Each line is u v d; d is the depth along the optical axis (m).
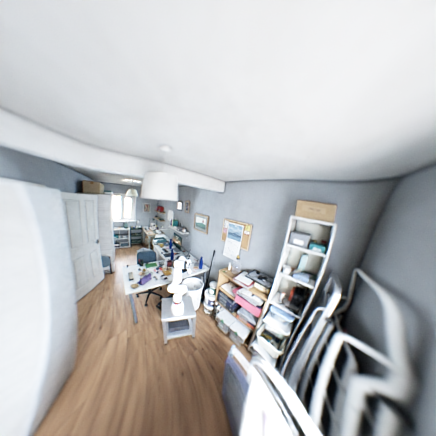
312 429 0.524
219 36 0.225
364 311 0.645
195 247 2.735
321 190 1.031
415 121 0.373
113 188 3.630
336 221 0.939
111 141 0.710
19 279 0.638
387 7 0.214
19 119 0.640
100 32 0.264
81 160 0.763
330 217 0.796
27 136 0.651
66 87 0.398
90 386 0.992
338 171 0.732
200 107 0.414
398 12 0.220
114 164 0.924
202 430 0.858
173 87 0.325
